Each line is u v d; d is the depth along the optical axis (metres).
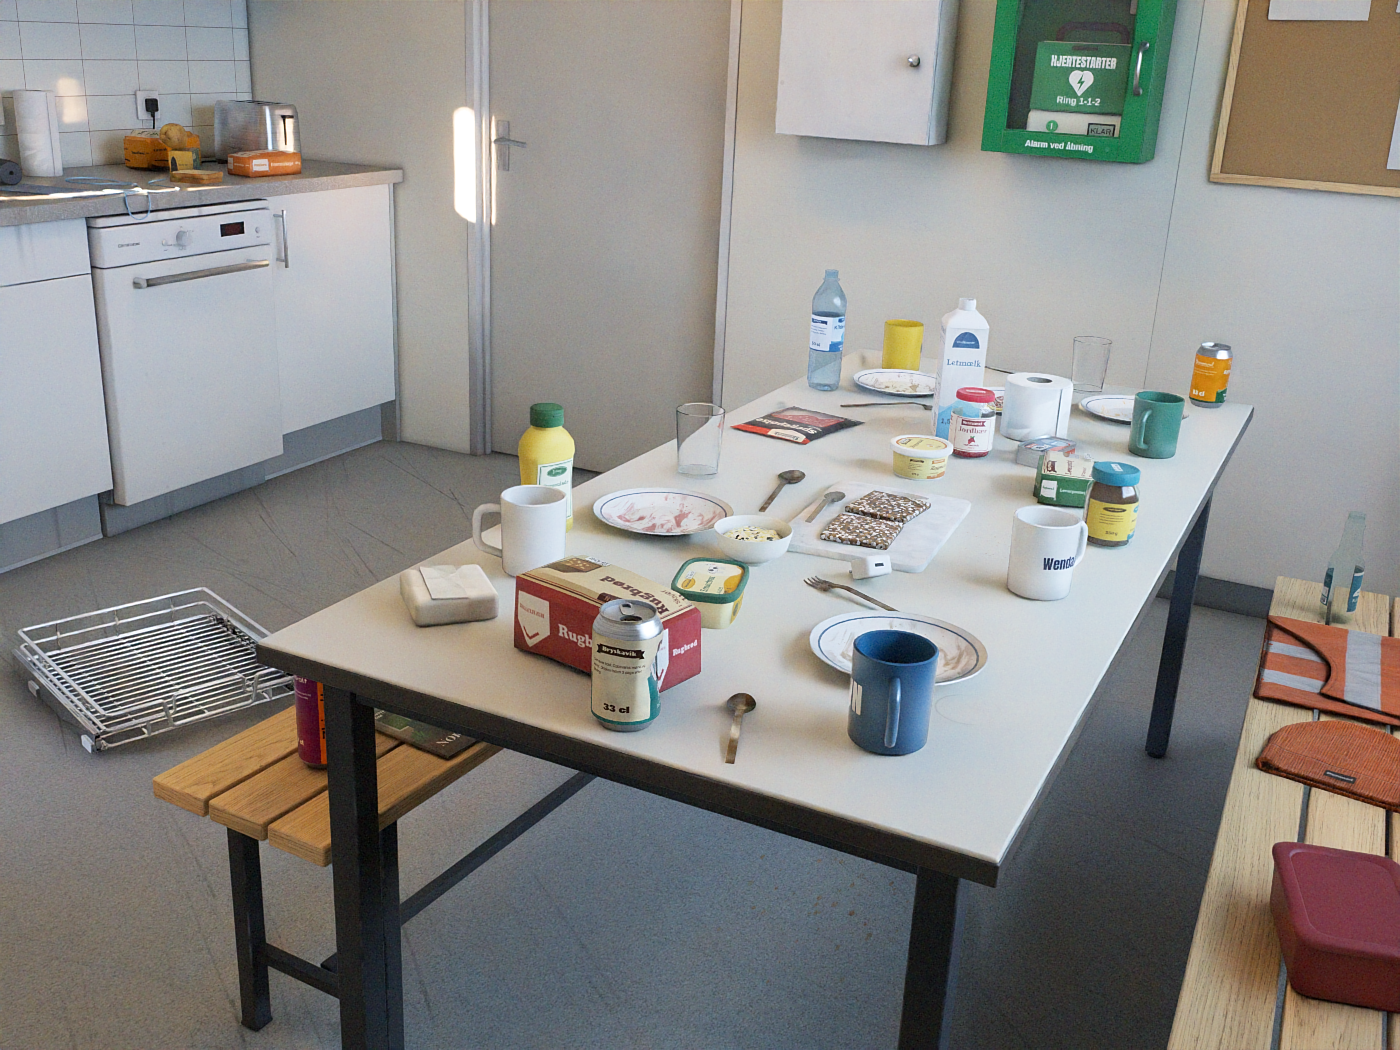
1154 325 3.516
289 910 2.243
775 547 1.708
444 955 2.152
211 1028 1.975
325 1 4.391
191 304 3.767
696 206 4.071
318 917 2.229
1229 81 3.261
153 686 2.960
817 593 1.659
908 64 3.422
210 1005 2.021
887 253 3.783
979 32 3.509
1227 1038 1.375
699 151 4.017
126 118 4.202
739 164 3.906
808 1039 2.008
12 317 3.326
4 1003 2.006
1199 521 2.673
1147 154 3.313
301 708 1.757
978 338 2.255
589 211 4.239
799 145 3.810
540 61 4.171
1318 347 3.356
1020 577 1.666
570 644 1.407
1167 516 1.993
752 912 2.293
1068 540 1.639
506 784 2.643
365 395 4.545
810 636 1.494
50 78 3.947
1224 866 1.666
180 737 2.759
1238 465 3.519
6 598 3.361
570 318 4.380
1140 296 3.511
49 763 2.643
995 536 1.879
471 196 4.344
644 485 2.022
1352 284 3.283
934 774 1.261
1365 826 1.768
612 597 1.380
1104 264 3.529
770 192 3.888
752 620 1.574
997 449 2.284
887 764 1.275
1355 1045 1.374
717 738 1.307
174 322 3.726
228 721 2.829
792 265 3.920
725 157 3.917
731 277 4.017
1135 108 3.204
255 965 1.941
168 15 4.267
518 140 4.283
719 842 2.487
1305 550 3.503
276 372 4.107
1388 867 1.541
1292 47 3.187
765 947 2.206
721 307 4.055
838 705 1.383
